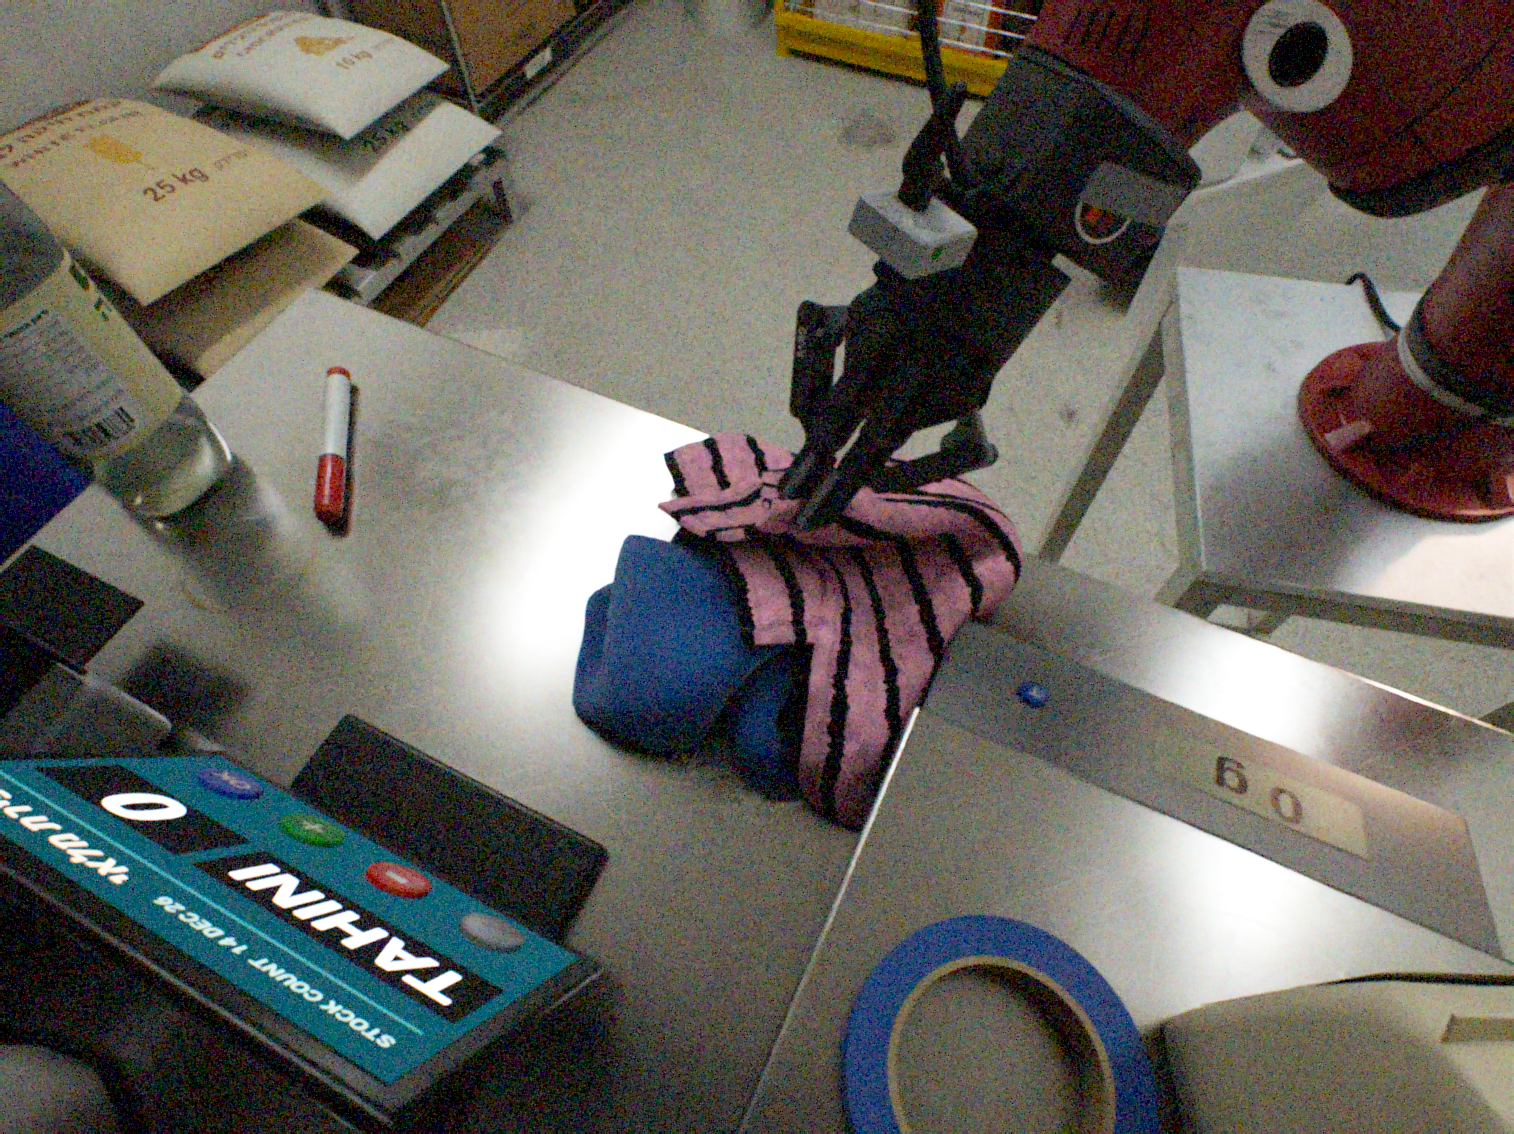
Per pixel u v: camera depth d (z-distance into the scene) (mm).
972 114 2386
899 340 399
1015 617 530
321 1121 396
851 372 411
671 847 459
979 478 1716
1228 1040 280
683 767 483
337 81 1698
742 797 473
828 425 427
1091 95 301
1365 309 853
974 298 360
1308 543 708
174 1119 397
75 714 429
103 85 1812
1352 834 403
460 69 2126
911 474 406
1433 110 319
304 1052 246
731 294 2010
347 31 1788
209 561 560
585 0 2496
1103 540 1634
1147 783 409
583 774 481
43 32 1683
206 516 579
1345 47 303
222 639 529
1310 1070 239
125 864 302
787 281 2032
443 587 547
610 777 480
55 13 1689
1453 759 479
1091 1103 314
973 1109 321
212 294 1567
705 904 444
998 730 422
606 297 2010
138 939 264
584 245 2110
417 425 619
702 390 1851
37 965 433
